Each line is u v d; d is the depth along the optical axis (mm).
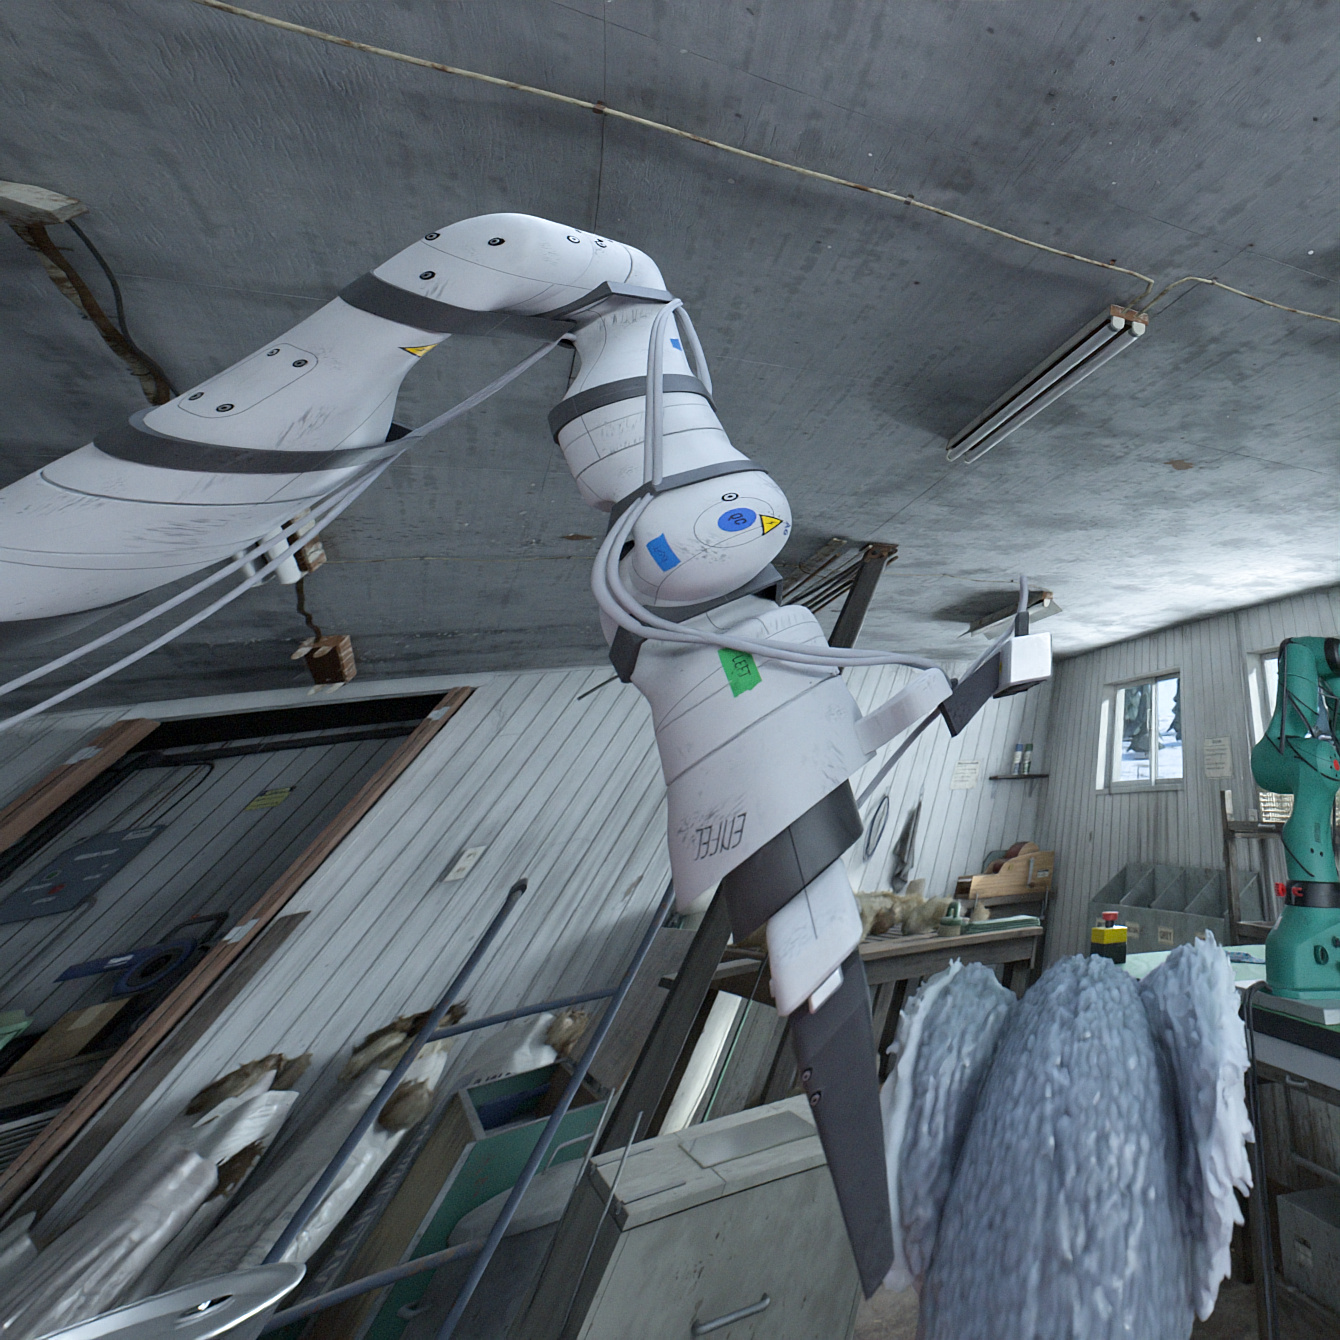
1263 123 1258
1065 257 1600
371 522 2893
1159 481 2922
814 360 2008
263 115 1293
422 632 4299
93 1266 3585
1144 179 1380
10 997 5388
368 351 491
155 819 5791
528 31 1139
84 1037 4471
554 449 2456
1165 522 3402
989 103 1221
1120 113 1237
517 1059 4263
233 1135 3985
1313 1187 3625
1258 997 1641
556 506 2896
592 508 2940
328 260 1605
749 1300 2035
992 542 3634
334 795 6037
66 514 459
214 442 473
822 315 1806
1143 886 4777
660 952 3733
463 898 4850
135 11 1155
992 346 1955
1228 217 1480
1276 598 4761
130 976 4622
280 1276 1745
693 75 1189
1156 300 1722
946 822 5871
